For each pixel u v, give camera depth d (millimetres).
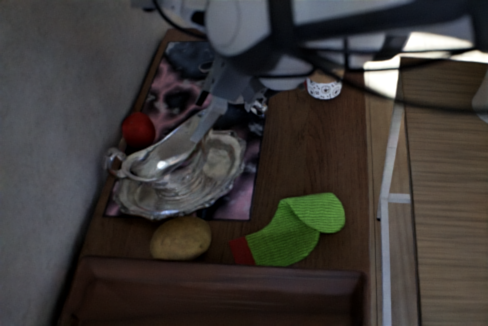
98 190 859
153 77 1013
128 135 846
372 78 2346
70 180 754
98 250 766
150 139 867
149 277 721
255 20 400
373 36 484
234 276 710
